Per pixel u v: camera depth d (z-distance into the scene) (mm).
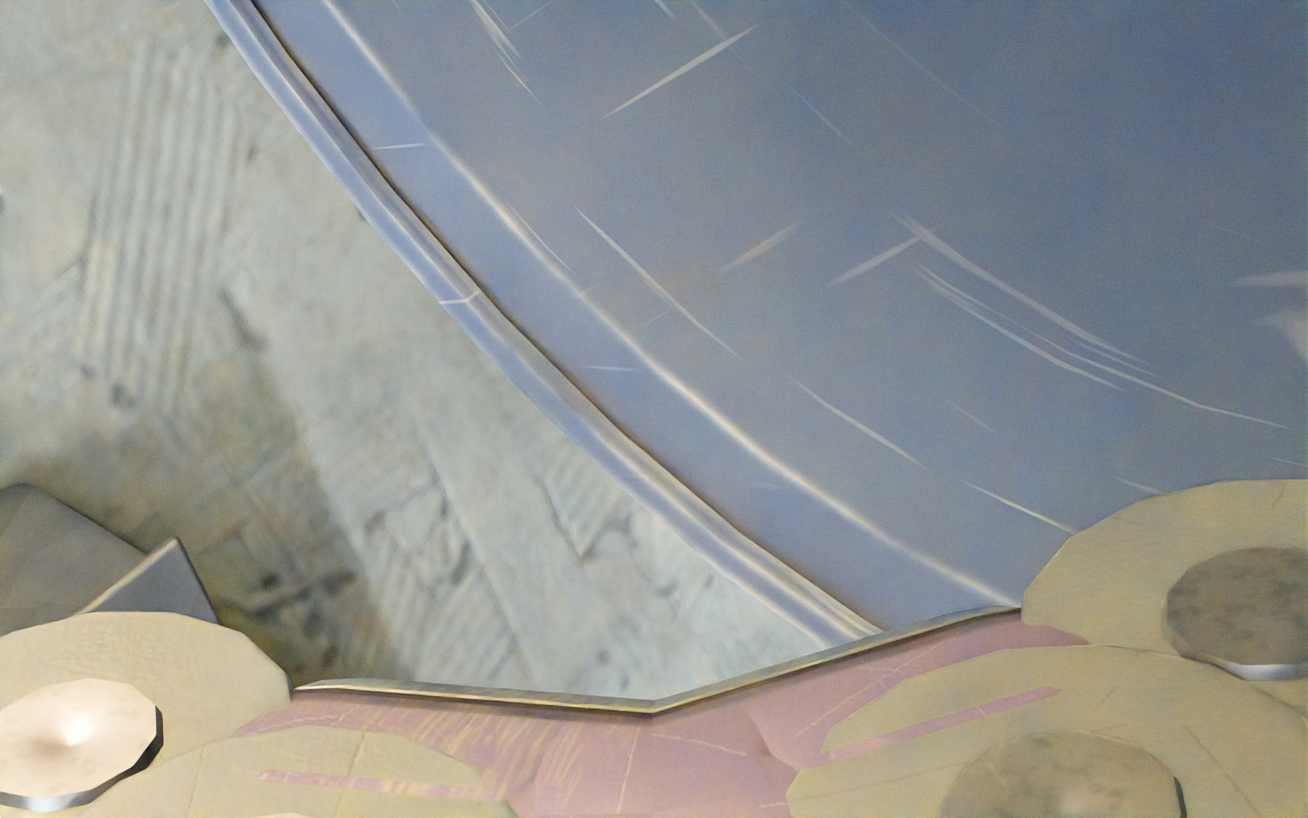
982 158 217
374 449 461
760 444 212
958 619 129
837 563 207
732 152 222
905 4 224
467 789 123
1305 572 125
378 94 227
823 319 215
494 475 472
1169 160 211
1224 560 126
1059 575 128
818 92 222
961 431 206
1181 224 208
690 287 219
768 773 121
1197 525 129
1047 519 197
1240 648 122
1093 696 120
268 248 442
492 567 477
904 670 125
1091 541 130
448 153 225
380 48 227
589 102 225
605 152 224
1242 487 131
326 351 452
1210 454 193
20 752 131
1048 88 218
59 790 128
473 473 470
